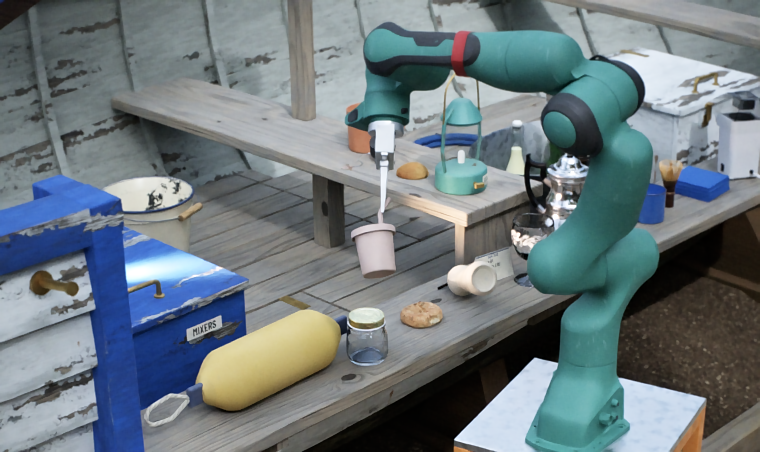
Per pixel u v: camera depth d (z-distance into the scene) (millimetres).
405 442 4036
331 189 3776
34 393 2361
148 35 4197
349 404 2812
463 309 3117
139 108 4059
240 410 2751
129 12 4133
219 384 2674
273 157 3703
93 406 2453
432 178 3477
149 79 4229
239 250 3853
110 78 4148
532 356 4483
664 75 4160
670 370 4453
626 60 4301
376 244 2671
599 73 2412
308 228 3976
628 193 2449
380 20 4796
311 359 2792
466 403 3915
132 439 2480
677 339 4590
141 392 2839
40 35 3944
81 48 4060
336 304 3546
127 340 2397
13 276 2232
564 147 2400
